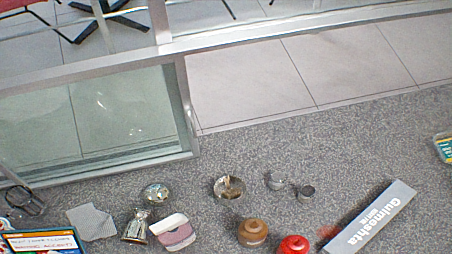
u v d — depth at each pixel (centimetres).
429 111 160.1
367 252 135.7
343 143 154.5
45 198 146.1
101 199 145.9
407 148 153.0
